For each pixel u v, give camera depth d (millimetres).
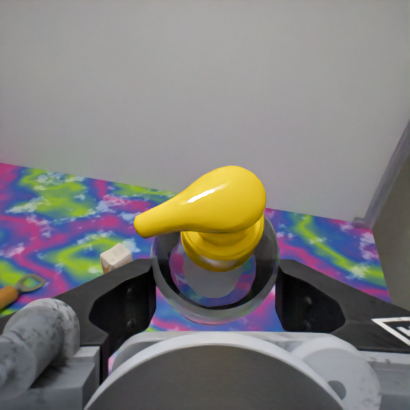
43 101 824
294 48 644
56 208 827
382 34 609
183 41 677
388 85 652
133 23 679
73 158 906
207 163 828
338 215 839
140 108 779
